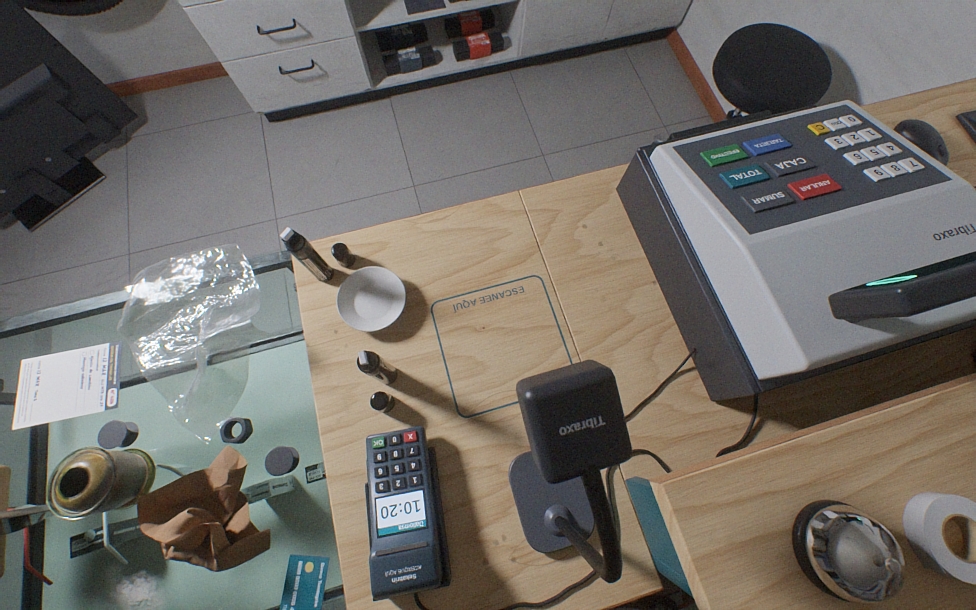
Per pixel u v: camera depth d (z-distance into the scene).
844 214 0.492
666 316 0.648
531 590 0.530
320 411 0.597
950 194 0.501
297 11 1.427
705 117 1.919
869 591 0.342
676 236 0.577
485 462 0.578
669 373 0.620
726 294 0.525
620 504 0.563
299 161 1.821
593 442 0.291
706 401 0.607
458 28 1.879
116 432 0.563
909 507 0.397
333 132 1.872
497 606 0.524
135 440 0.581
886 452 0.416
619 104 1.938
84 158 1.796
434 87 1.959
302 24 1.471
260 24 1.432
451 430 0.591
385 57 1.796
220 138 1.855
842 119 0.585
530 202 0.710
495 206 0.707
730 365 0.536
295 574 0.532
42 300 1.607
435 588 0.500
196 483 0.536
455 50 1.822
